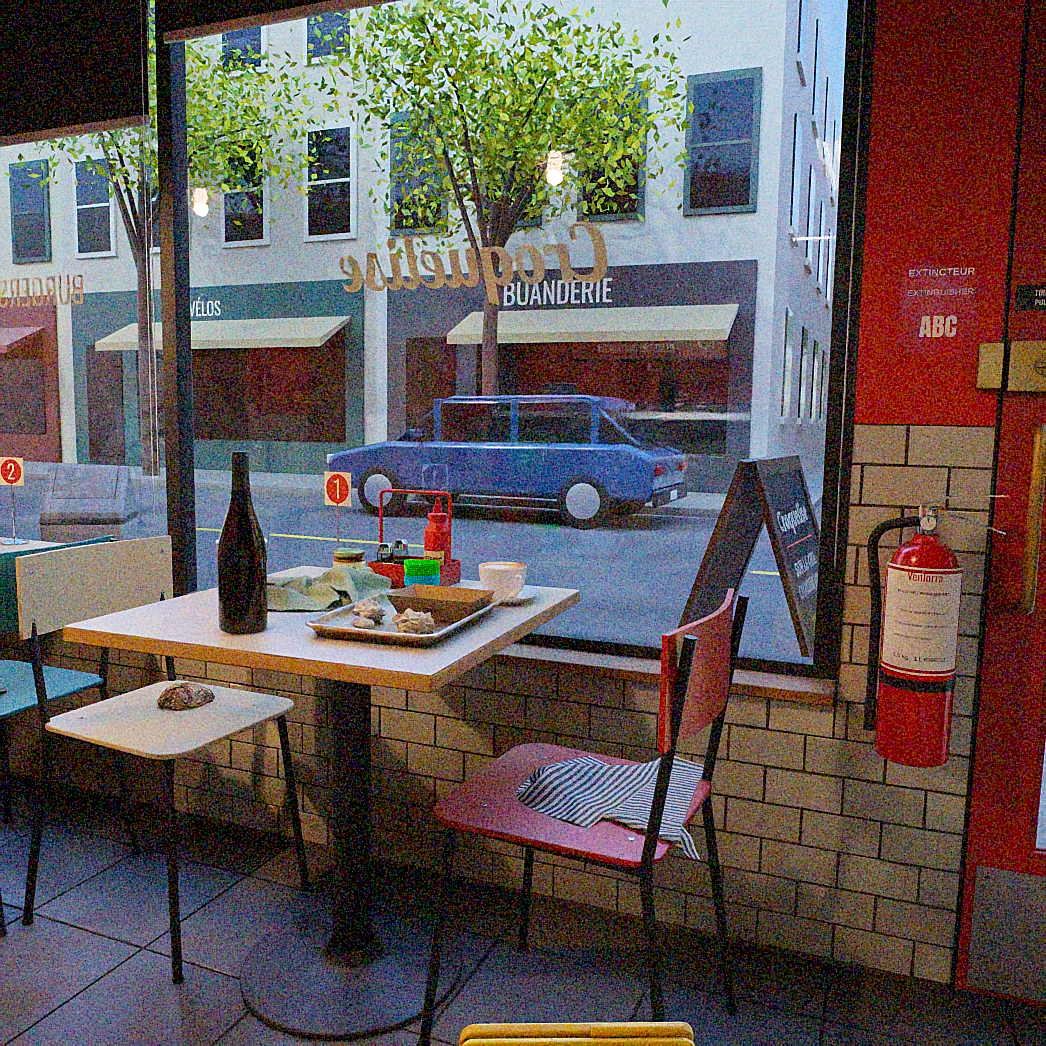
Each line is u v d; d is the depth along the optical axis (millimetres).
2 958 1791
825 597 1839
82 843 2281
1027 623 1623
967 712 1677
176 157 2360
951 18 1570
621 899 1979
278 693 2278
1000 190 1569
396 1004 1656
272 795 2319
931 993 1733
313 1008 1638
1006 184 1565
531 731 2021
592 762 1695
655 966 1317
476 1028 760
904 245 1636
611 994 1720
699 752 1879
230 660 1387
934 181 1607
